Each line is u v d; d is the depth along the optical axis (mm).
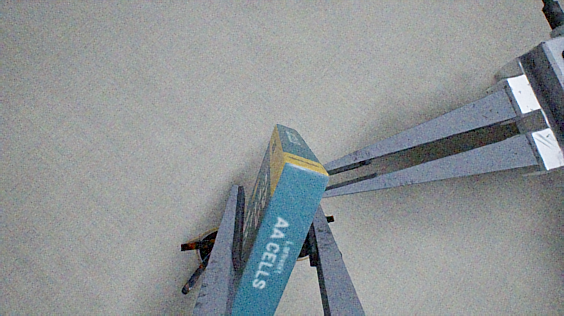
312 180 88
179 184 275
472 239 301
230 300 80
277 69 320
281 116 307
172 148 283
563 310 294
